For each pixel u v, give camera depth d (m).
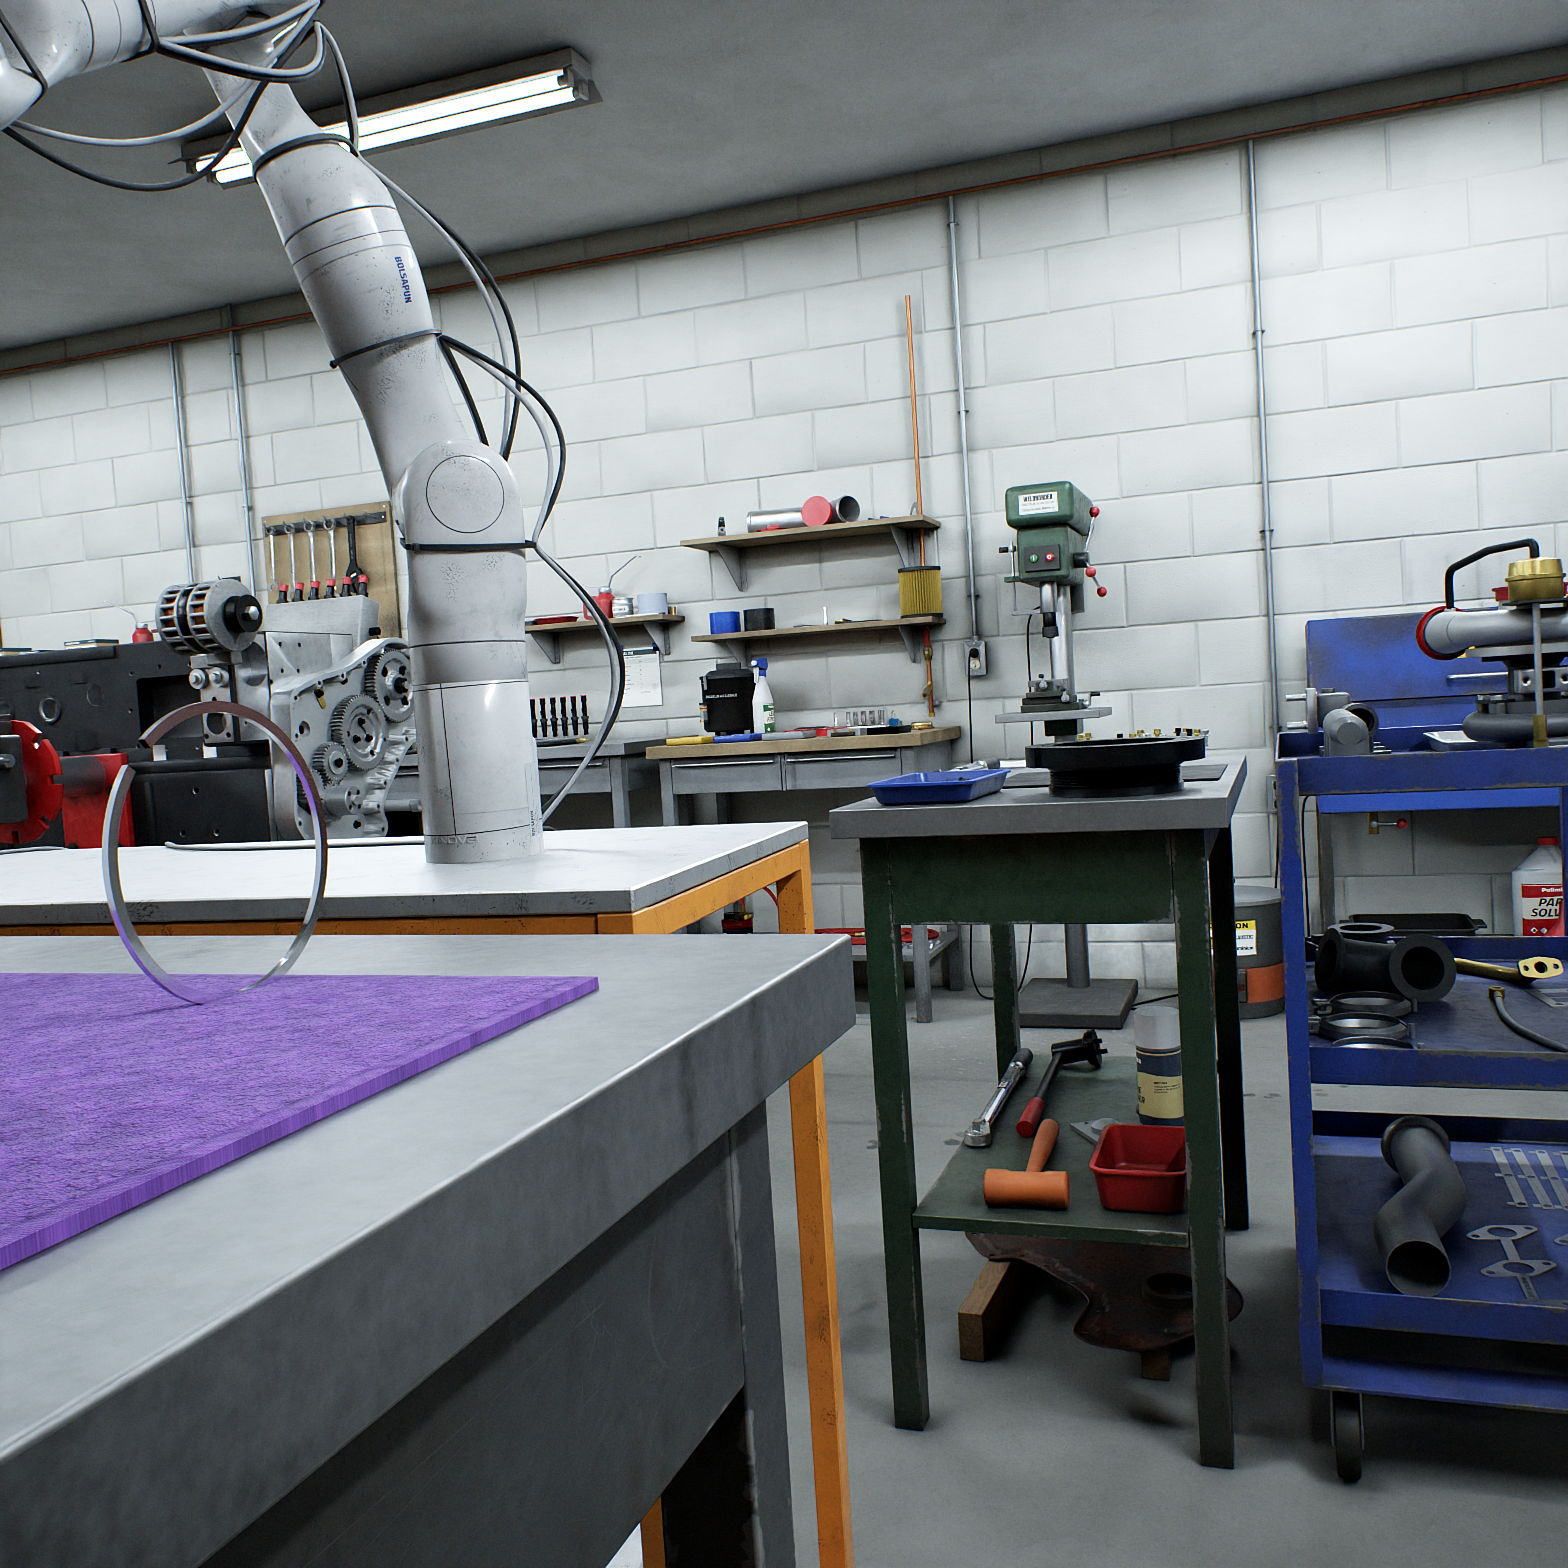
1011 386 4.497
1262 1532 1.612
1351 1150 2.290
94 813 2.683
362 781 2.822
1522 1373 1.678
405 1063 0.377
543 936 0.608
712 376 4.843
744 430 4.818
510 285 5.081
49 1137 0.327
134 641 5.613
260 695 2.563
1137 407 4.371
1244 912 3.971
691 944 0.563
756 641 4.861
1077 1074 2.481
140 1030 0.443
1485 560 4.073
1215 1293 1.733
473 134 4.043
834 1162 2.995
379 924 0.923
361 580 2.977
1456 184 4.025
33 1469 0.195
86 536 5.841
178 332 5.602
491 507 1.078
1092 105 4.116
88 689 2.734
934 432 4.594
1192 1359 2.031
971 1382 2.005
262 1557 0.278
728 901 1.049
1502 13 3.694
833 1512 1.282
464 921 0.905
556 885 0.905
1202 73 3.945
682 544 4.669
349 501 5.388
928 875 1.818
